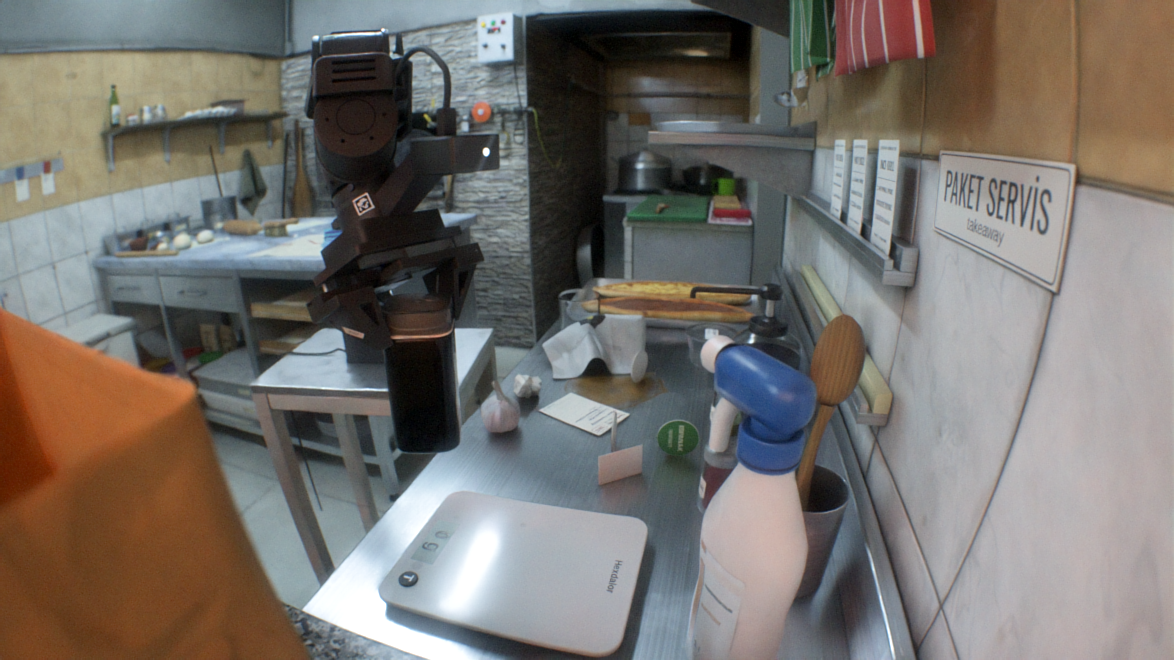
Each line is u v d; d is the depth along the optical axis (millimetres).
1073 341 174
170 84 2182
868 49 280
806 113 936
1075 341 172
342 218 358
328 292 340
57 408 140
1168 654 81
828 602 401
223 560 87
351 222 355
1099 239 156
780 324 713
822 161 789
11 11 1106
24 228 1453
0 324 154
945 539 278
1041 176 196
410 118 392
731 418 310
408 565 431
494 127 2861
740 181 4591
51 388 136
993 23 226
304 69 2981
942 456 304
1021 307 222
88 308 1870
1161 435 112
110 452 65
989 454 241
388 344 352
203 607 81
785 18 1025
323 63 287
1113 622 113
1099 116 147
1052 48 173
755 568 271
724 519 291
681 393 797
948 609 250
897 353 418
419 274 2000
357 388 833
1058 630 144
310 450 2119
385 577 414
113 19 1686
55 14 1341
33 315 1542
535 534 480
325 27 2963
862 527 385
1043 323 200
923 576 298
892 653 266
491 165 318
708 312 1070
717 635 307
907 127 396
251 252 1690
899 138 418
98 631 56
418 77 2850
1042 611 160
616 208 3814
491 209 3031
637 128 4635
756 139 865
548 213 3321
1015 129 221
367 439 1878
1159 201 117
